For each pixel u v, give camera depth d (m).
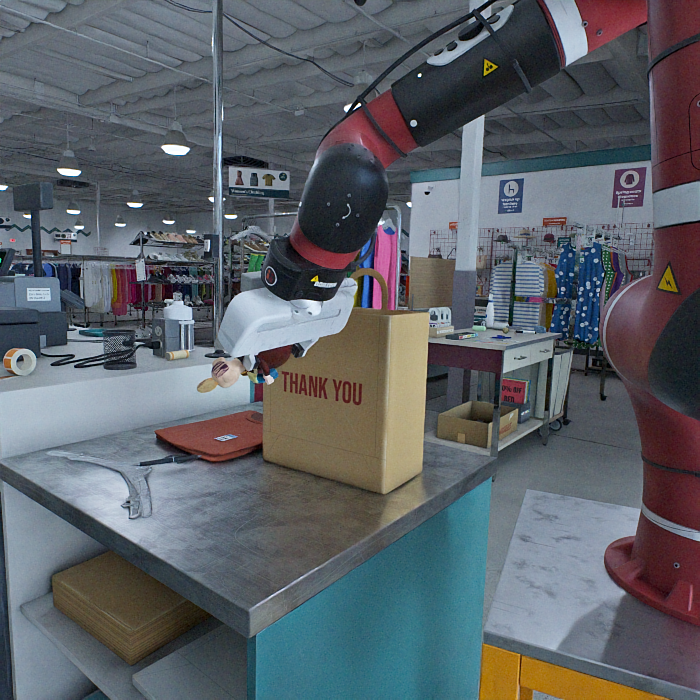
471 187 4.253
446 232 9.888
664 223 0.453
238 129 15.313
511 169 9.014
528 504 0.900
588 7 0.574
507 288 4.633
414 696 1.013
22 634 1.202
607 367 6.593
